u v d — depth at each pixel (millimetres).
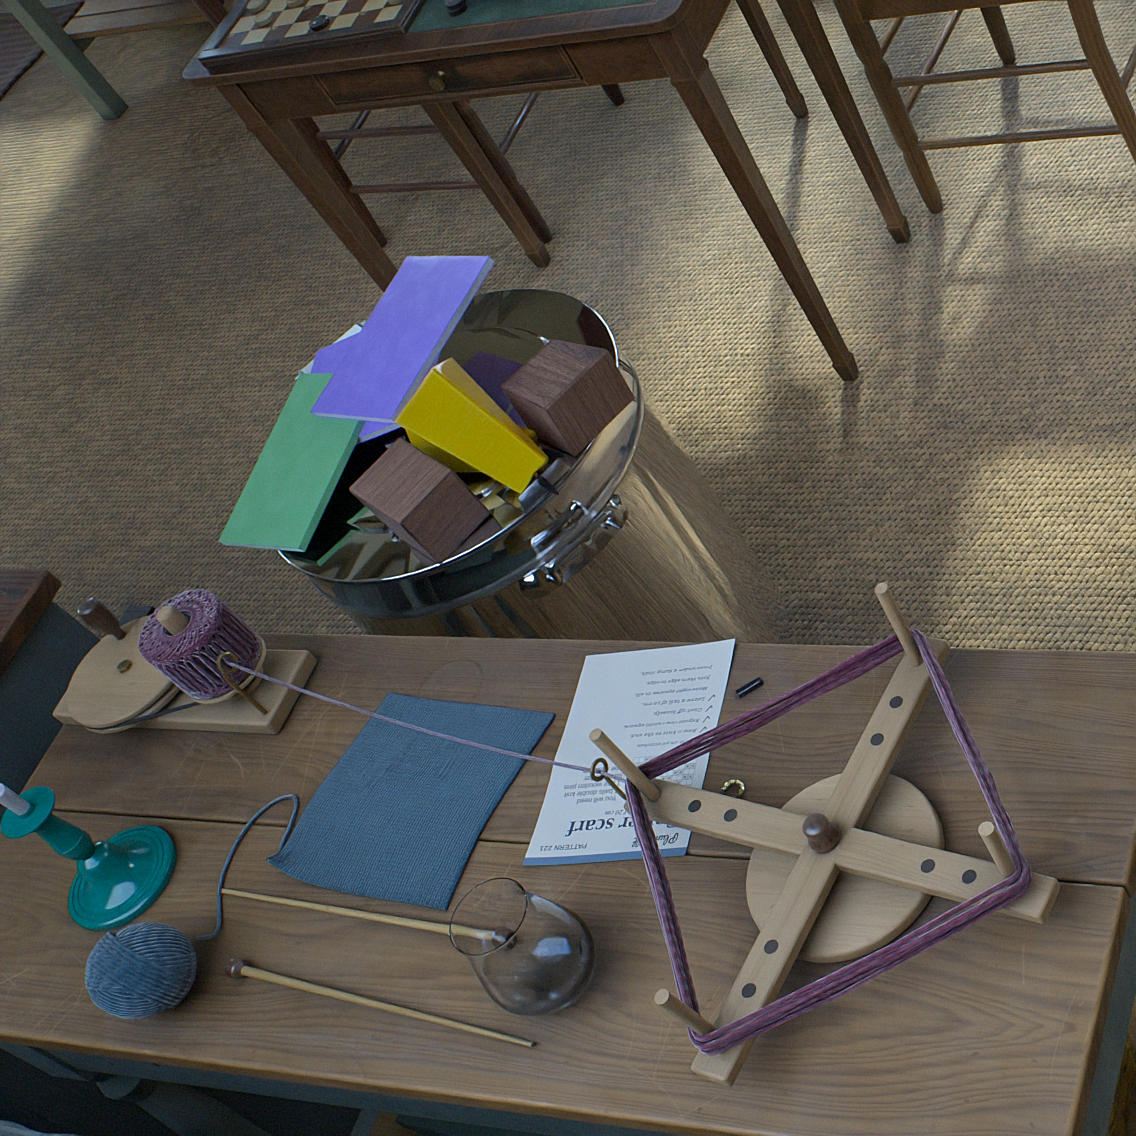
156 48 4342
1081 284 2834
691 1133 1252
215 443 3241
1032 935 1253
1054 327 2789
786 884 1283
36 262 3850
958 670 1421
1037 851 1295
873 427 2765
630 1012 1309
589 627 2050
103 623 1650
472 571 1923
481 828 1456
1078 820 1301
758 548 2672
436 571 1909
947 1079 1203
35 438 3421
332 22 2506
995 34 3214
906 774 1372
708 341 3015
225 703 1614
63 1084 1753
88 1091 1781
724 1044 1196
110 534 3160
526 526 1922
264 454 2077
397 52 2420
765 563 2648
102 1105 1796
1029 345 2780
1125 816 1292
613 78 2415
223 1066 1393
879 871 1267
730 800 1345
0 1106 1737
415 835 1472
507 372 2062
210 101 4086
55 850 1483
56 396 3493
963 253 2967
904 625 1342
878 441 2742
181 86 4176
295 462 2032
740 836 1322
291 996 1409
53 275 3793
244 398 3304
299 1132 2049
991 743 1367
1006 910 1222
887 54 3405
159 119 4103
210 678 1553
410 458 1882
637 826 1320
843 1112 1210
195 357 3437
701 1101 1247
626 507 2023
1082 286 2831
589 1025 1312
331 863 1478
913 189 3116
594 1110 1267
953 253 2975
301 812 1530
